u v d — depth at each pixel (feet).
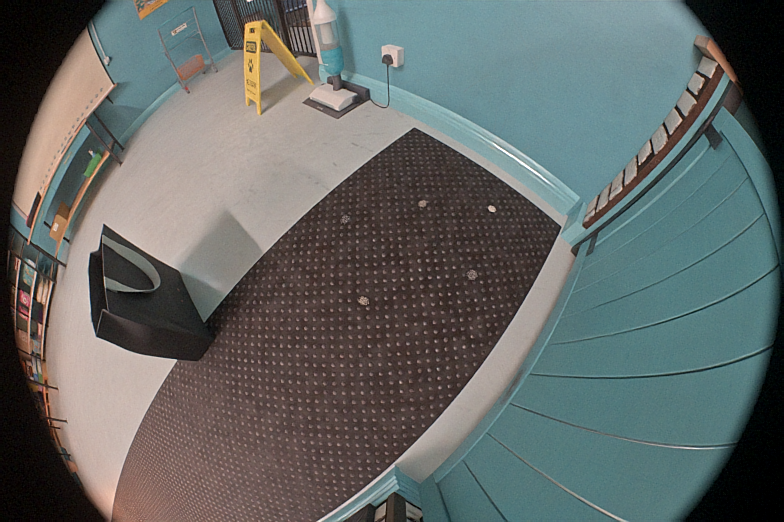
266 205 2.771
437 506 1.030
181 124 3.901
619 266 1.302
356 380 2.055
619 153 1.565
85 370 1.529
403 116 3.370
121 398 1.603
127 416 1.506
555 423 0.938
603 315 1.200
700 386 0.221
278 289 2.369
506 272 2.432
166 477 1.252
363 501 1.399
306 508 1.476
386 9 1.938
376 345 2.178
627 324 0.904
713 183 0.383
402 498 1.292
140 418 1.571
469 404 1.964
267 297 2.335
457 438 1.839
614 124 1.403
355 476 1.681
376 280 2.405
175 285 2.111
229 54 5.903
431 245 2.545
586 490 0.403
